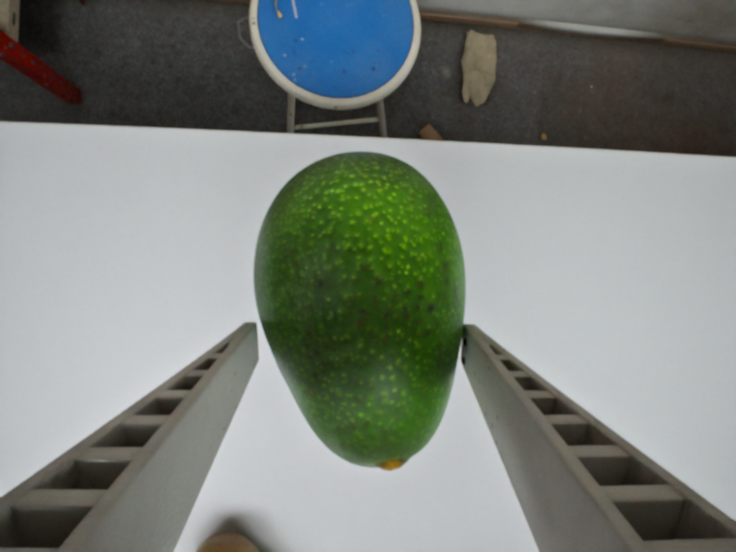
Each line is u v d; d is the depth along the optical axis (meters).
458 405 0.408
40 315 0.360
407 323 0.114
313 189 0.123
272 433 0.386
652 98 1.434
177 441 0.080
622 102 1.419
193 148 0.375
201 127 1.246
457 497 0.408
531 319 0.417
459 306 0.129
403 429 0.121
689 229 0.439
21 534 0.060
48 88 1.095
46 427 0.361
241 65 1.259
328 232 0.115
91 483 0.071
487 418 0.114
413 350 0.116
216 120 1.251
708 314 0.443
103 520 0.057
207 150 0.377
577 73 1.398
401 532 0.402
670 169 0.436
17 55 0.940
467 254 0.408
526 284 0.416
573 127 1.397
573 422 0.084
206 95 1.247
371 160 0.130
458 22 1.334
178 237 0.374
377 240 0.114
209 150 0.377
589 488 0.065
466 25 1.348
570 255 0.422
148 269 0.371
